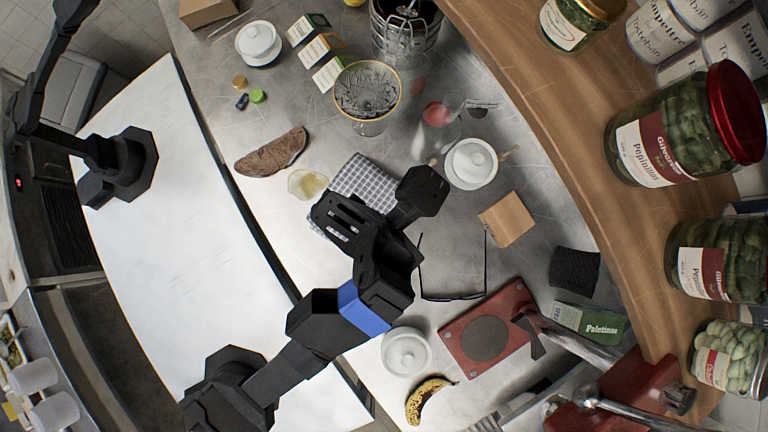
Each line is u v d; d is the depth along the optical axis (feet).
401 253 1.160
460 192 2.431
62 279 2.945
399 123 2.458
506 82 0.959
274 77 2.466
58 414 1.843
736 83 0.446
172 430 3.294
